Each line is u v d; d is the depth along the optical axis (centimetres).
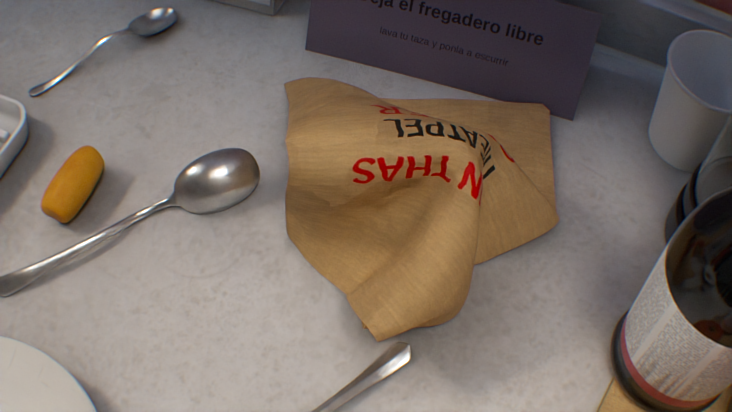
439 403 44.4
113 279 48.5
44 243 49.9
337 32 57.6
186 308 47.5
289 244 50.0
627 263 49.3
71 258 49.3
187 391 44.6
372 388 44.8
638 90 57.4
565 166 53.4
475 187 42.2
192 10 61.7
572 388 44.8
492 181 46.3
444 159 42.5
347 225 47.0
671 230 48.9
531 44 53.6
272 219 51.0
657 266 38.3
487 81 56.1
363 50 57.7
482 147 44.1
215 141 54.4
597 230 50.7
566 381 45.0
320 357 45.9
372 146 42.0
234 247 49.8
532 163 52.5
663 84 50.7
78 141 54.5
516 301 47.9
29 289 48.0
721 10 53.5
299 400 44.4
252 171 50.7
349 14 56.5
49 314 47.1
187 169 50.0
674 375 38.8
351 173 42.2
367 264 47.0
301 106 49.3
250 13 61.4
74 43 59.9
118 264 49.1
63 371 42.9
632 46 58.2
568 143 54.5
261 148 54.1
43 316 47.0
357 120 43.9
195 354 45.9
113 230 49.6
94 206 51.5
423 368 45.5
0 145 53.9
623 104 56.6
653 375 40.3
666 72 49.9
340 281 47.8
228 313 47.3
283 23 60.8
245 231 50.5
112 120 55.5
